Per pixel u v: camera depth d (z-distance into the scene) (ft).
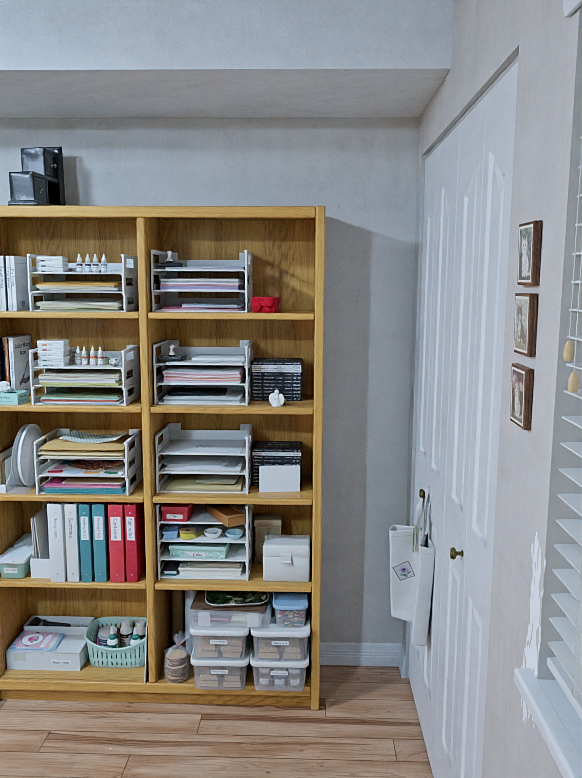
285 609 8.312
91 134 8.693
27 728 8.214
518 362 4.369
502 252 4.903
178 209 7.732
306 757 7.739
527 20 4.253
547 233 3.855
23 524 9.400
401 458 9.193
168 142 8.680
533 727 4.009
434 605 7.401
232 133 8.641
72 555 8.442
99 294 8.906
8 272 7.999
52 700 8.765
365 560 9.418
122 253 8.820
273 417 9.078
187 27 6.608
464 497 6.025
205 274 8.828
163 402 8.338
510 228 4.573
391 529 8.087
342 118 8.576
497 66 4.934
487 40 5.224
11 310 8.064
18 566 8.510
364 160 8.642
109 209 7.755
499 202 5.018
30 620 9.483
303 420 9.072
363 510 9.314
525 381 4.063
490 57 5.131
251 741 8.003
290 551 8.455
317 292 7.813
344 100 7.775
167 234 8.768
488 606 5.189
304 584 8.447
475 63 5.602
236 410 8.076
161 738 8.047
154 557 8.441
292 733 8.149
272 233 8.728
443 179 7.127
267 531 8.998
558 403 3.715
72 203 8.826
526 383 4.062
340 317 8.940
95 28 6.634
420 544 7.501
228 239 8.755
